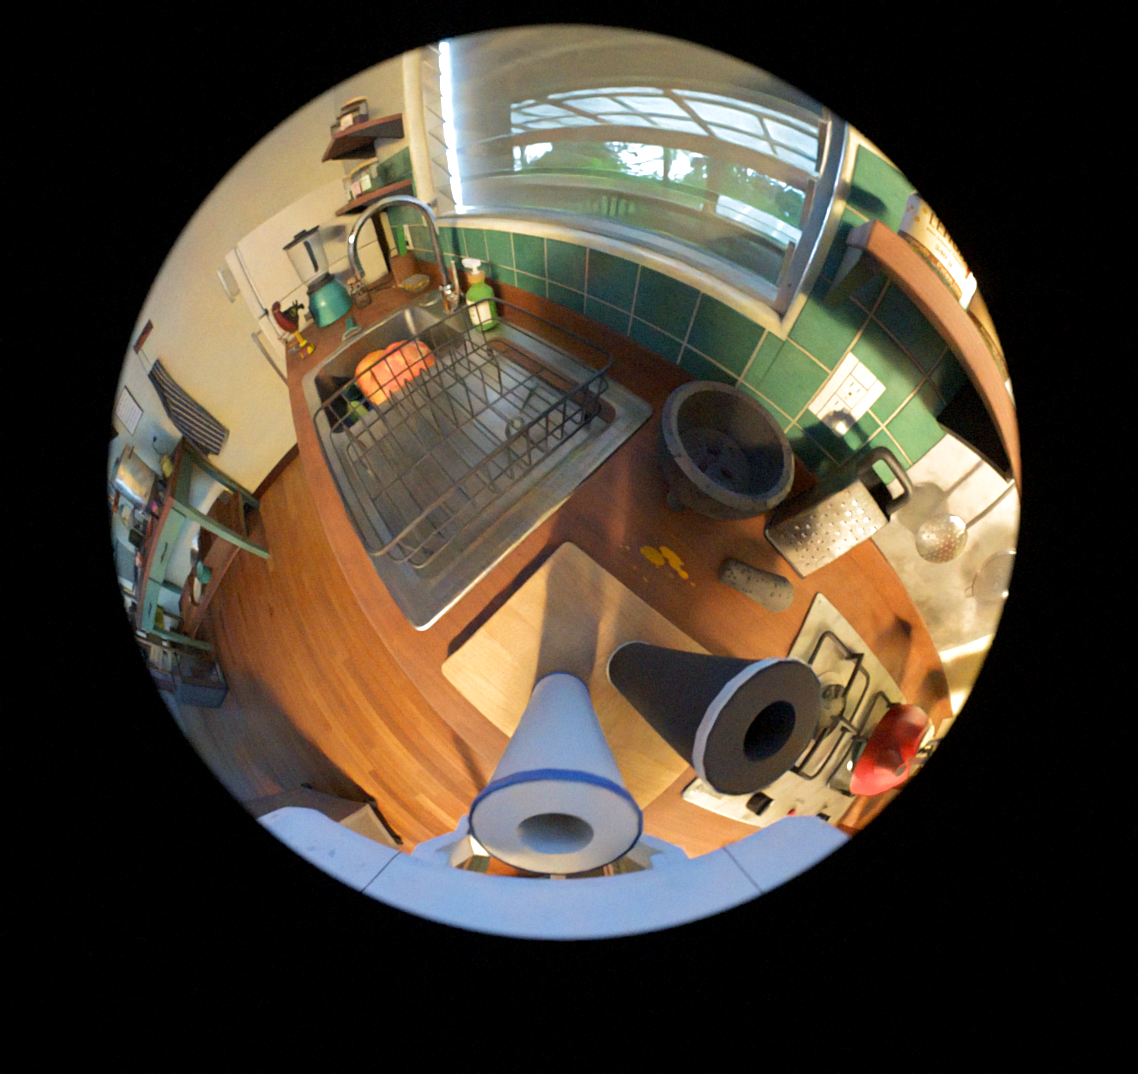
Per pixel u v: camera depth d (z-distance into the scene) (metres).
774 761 0.053
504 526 0.376
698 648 0.285
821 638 0.267
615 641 0.294
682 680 0.114
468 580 0.341
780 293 0.262
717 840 0.129
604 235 0.391
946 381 0.088
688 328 0.380
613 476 0.414
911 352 0.123
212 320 0.469
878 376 0.184
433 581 0.343
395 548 0.363
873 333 0.160
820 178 0.086
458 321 0.609
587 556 0.342
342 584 1.145
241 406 0.942
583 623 0.304
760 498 0.265
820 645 0.260
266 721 0.613
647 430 0.453
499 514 0.391
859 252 0.069
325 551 1.218
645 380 0.508
